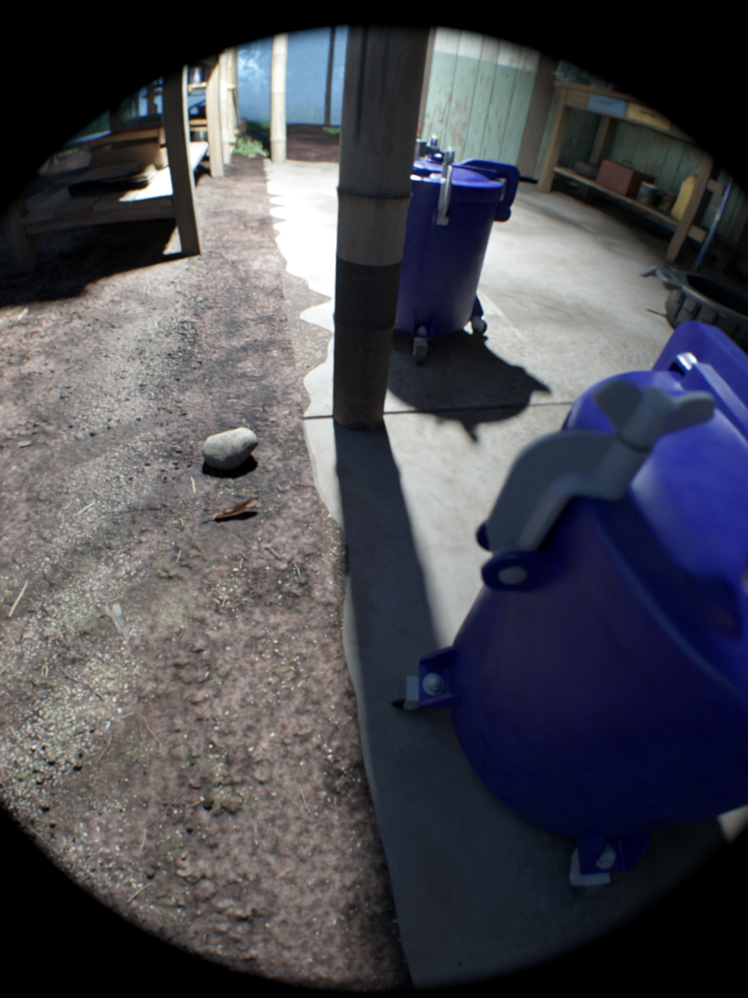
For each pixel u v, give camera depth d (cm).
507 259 169.7
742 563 17.8
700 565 18.3
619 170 244.5
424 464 79.1
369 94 44.5
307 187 230.8
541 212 251.3
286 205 199.1
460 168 84.3
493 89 272.4
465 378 101.0
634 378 30.1
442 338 113.6
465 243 87.3
